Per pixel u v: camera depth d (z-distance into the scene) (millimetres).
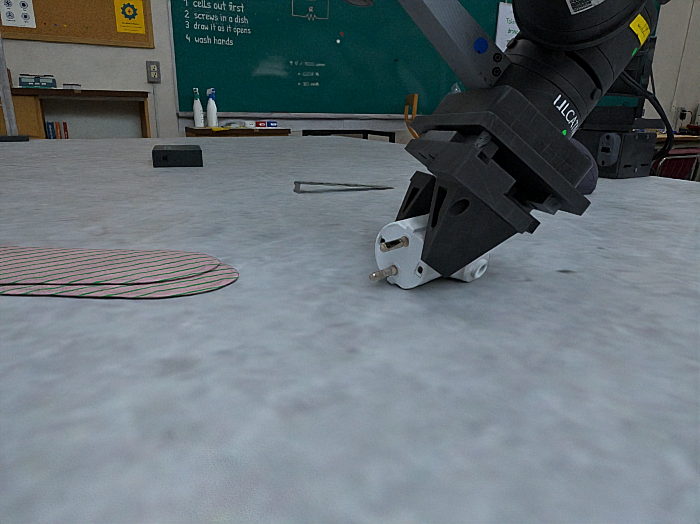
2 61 1079
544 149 233
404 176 702
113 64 2878
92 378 176
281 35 3278
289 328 219
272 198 517
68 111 2828
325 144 1232
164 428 150
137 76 2953
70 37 2728
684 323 234
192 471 133
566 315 240
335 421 156
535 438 150
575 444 147
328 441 146
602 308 249
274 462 137
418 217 272
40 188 545
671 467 139
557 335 218
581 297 263
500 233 228
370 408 163
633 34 243
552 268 310
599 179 716
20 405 160
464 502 125
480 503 125
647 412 164
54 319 223
